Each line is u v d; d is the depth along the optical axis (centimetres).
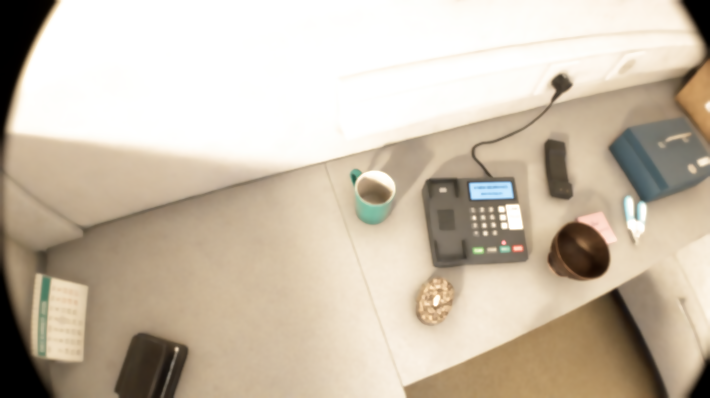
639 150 73.1
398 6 47.3
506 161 78.3
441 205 67.0
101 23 33.8
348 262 64.8
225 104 52.1
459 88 60.6
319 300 61.2
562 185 72.3
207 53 43.2
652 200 74.0
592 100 90.6
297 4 41.8
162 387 50.8
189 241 64.9
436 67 57.8
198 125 53.8
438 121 77.9
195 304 59.4
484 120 84.8
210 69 45.6
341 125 63.2
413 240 67.7
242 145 62.0
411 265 65.2
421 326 60.0
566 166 78.7
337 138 70.3
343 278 63.3
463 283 64.1
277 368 55.4
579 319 134.0
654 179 70.6
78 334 53.6
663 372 112.3
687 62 81.9
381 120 61.0
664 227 72.5
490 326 60.6
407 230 68.6
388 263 65.1
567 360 126.1
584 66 67.6
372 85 54.9
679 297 101.9
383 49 53.6
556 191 71.5
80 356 52.3
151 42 38.7
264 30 43.5
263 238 66.1
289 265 63.9
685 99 91.3
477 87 62.1
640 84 97.1
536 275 65.6
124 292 59.3
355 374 55.7
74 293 55.5
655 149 71.9
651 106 92.1
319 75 53.9
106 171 54.2
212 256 63.8
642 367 124.8
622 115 88.9
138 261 62.2
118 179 57.1
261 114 56.9
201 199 69.3
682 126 76.8
